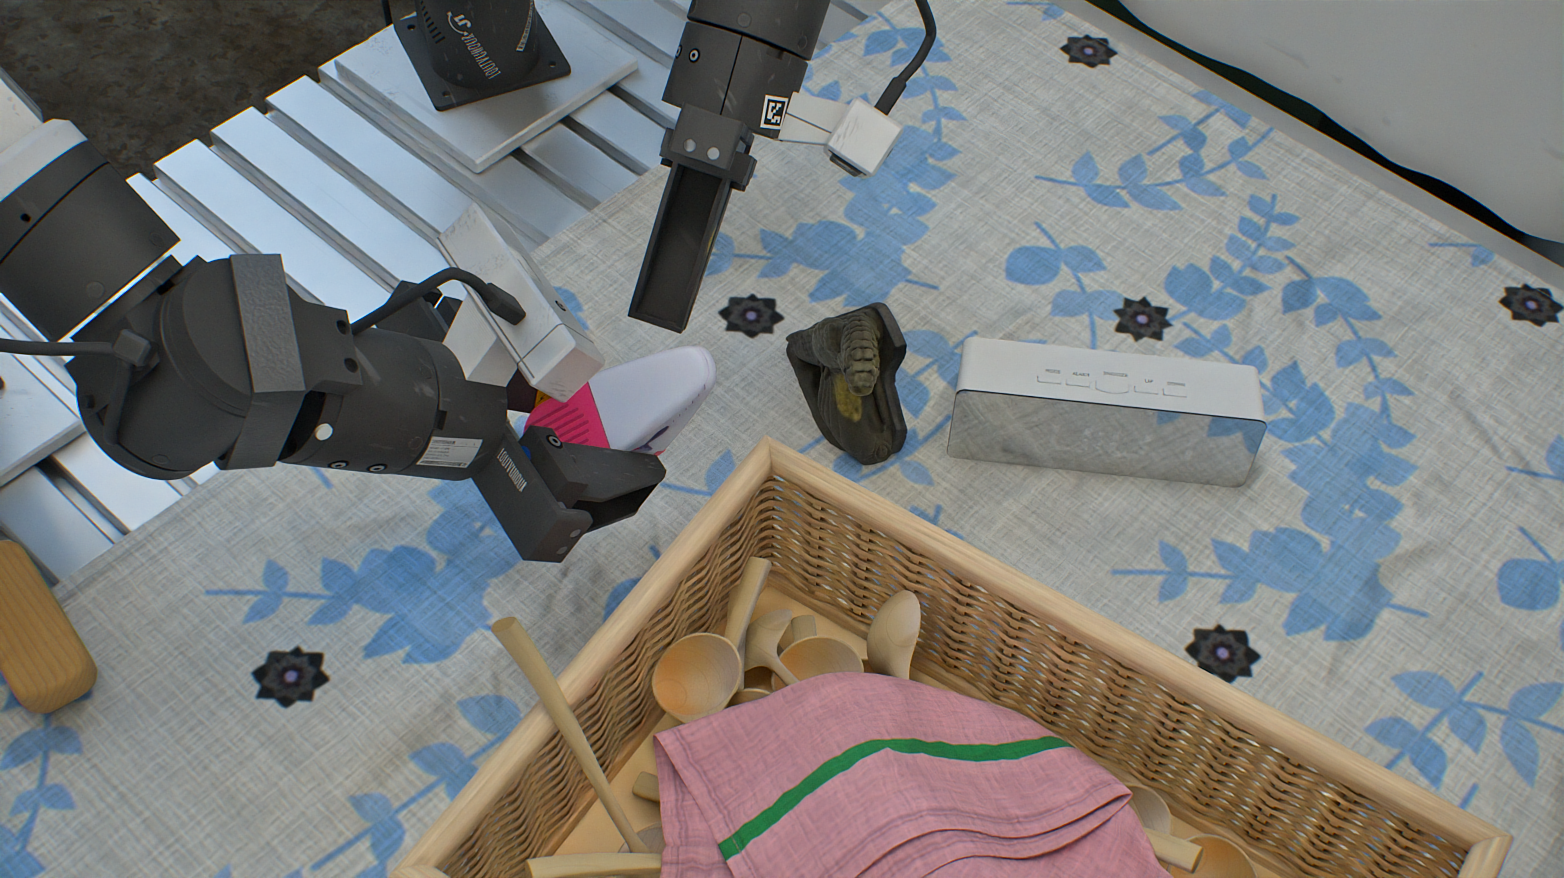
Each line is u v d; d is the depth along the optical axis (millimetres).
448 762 812
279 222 1024
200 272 603
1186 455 907
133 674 835
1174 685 725
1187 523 911
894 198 1052
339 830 790
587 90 1090
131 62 2209
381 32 1116
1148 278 1018
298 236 1017
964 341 912
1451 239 1047
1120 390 888
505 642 679
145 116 2149
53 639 806
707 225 736
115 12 2267
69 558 876
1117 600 880
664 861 695
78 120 2140
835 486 775
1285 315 1004
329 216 1028
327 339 636
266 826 790
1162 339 989
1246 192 1066
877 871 681
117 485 904
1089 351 907
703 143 696
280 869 777
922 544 761
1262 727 711
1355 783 700
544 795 746
